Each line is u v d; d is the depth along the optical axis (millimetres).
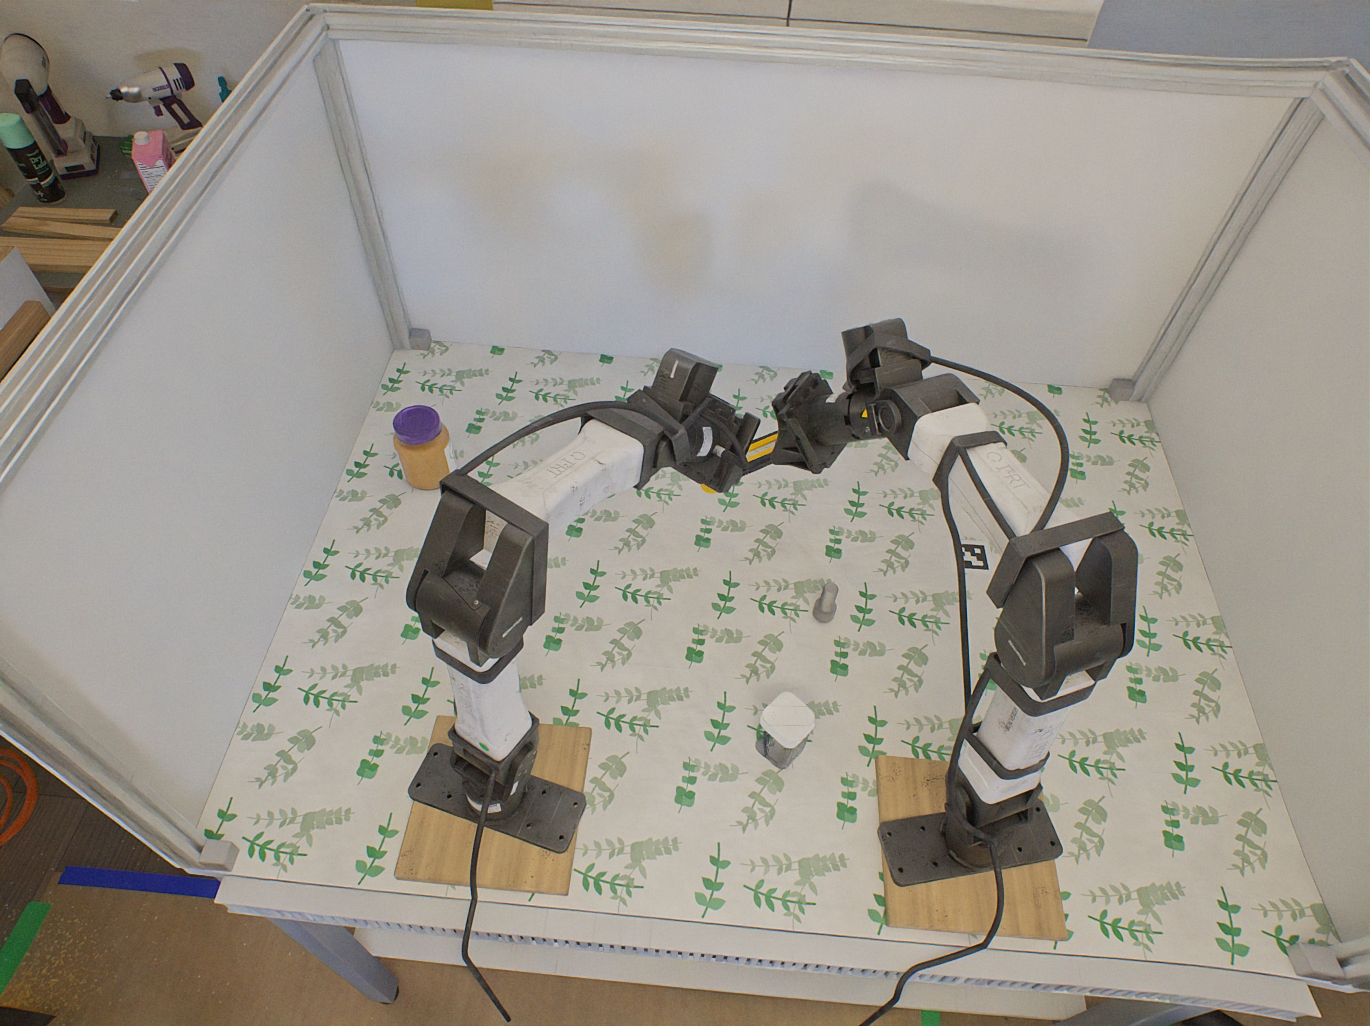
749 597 1238
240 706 1110
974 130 1186
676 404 917
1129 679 1171
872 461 1403
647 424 876
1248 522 1189
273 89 1005
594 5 1274
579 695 1139
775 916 980
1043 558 696
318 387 1259
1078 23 1234
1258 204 1199
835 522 1325
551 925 972
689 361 912
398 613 1211
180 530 950
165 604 933
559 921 975
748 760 1090
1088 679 766
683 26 1105
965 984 979
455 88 1202
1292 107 1116
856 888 1000
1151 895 999
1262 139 1158
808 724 1028
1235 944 968
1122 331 1421
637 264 1397
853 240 1332
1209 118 1143
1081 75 1089
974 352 1480
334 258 1278
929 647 1195
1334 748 995
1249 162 1184
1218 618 1233
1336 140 1077
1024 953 963
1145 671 1179
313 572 1250
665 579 1254
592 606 1223
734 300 1435
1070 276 1350
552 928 970
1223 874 1015
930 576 1267
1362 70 1061
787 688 1151
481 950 1541
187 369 938
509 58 1164
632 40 1110
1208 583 1269
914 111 1173
